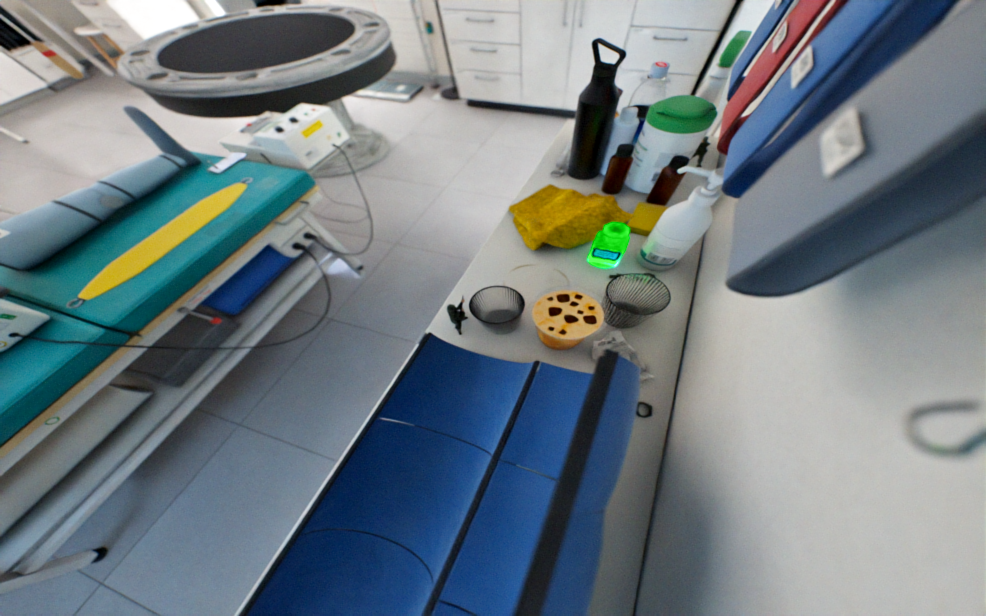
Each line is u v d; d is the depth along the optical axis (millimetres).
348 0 2395
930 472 152
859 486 180
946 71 135
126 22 2488
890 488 165
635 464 420
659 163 630
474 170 2105
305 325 1499
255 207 1059
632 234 645
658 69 599
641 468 417
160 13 2615
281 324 1507
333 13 1772
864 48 261
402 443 425
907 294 196
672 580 308
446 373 478
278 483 1140
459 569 307
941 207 147
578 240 616
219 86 1316
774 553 214
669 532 346
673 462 399
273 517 1084
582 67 2015
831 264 203
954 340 163
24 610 977
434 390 463
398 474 412
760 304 350
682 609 279
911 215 160
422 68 2731
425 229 1819
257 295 1351
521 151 2202
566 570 208
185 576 1007
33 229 902
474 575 306
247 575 1002
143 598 981
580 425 245
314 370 1372
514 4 1810
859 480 181
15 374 756
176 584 997
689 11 1627
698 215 452
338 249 1478
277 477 1150
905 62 159
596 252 573
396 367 1365
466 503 360
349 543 370
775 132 274
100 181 1016
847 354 220
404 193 2003
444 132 2375
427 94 2716
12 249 875
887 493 165
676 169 589
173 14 2682
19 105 2863
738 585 232
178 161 1146
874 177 145
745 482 266
